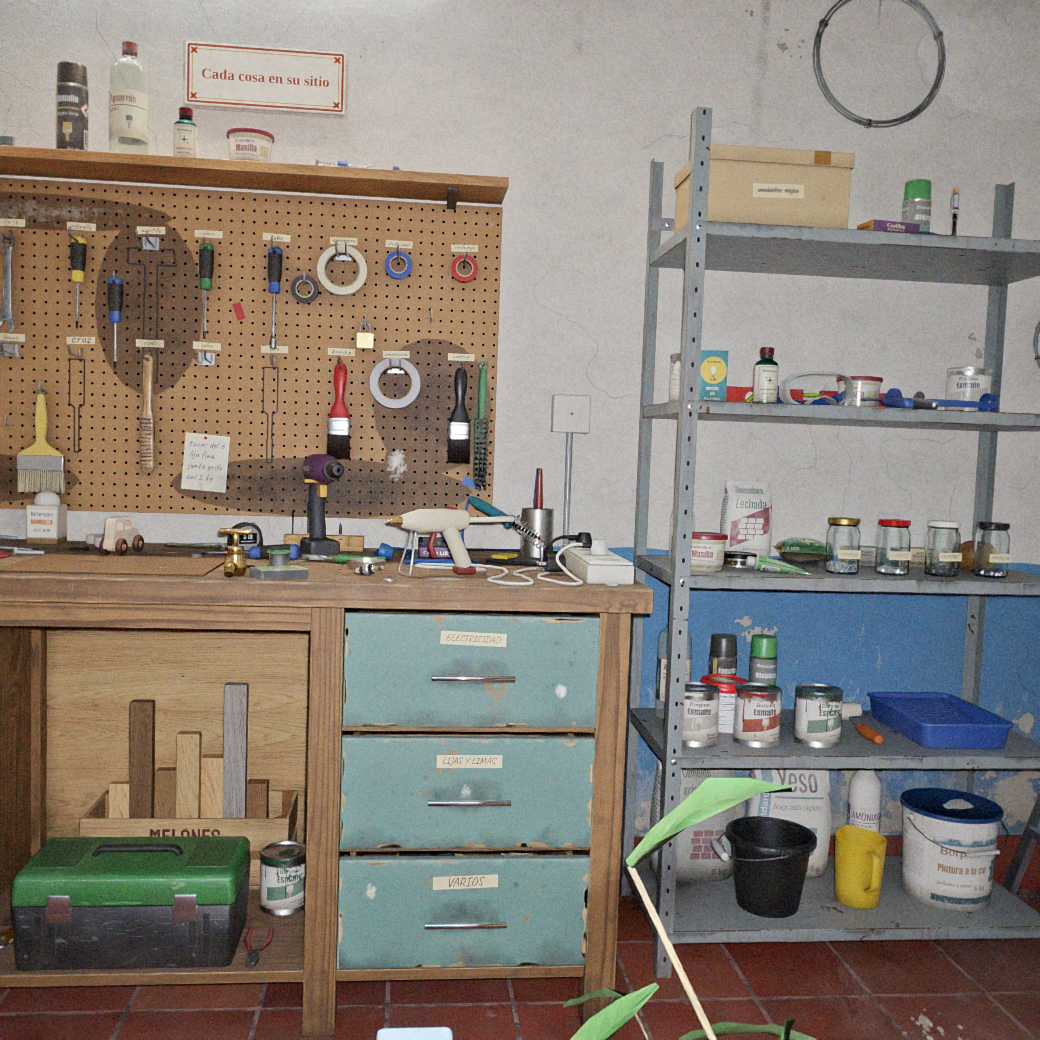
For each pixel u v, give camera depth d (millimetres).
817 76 2488
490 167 2425
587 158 2447
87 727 2397
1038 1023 2057
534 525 2362
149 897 1893
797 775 2472
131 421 2362
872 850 2303
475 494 2455
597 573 1922
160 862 1952
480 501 2272
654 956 2203
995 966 2285
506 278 2448
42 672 2350
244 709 2258
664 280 2487
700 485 2534
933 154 2532
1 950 1958
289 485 2409
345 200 2374
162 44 2331
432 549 1969
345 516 2428
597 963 1969
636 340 2491
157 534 2410
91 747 2402
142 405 2362
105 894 1884
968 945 2380
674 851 2165
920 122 2522
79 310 2332
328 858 1900
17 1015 1960
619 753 1942
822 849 2477
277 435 2398
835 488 2570
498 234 2415
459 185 2264
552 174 2441
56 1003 2004
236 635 2416
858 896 2318
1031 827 2557
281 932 2069
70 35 2309
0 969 1888
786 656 2589
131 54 2228
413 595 1832
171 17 2328
